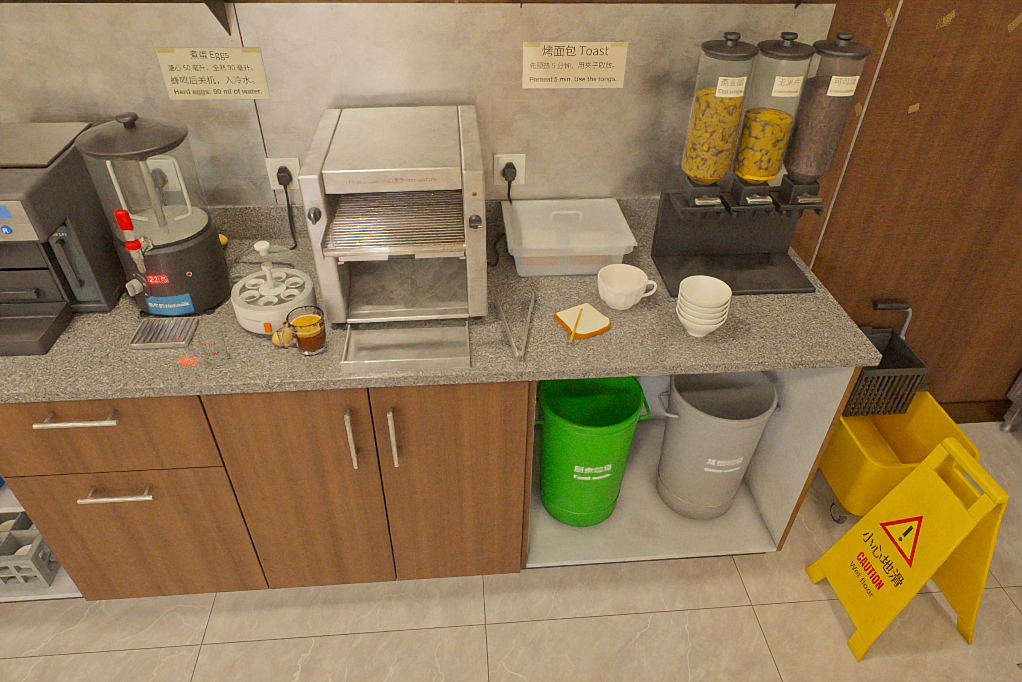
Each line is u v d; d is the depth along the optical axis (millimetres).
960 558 1822
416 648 1877
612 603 1997
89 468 1546
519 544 1867
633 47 1658
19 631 1895
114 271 1602
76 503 1614
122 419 1463
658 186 1896
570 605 1989
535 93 1707
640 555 1993
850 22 1674
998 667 1863
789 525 1956
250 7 1532
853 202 1993
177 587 1854
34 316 1559
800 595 2029
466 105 1710
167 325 1525
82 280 1530
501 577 2059
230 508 1672
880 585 1825
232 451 1552
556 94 1713
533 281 1729
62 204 1401
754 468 2157
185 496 1631
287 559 1819
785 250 1835
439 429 1565
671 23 1631
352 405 1496
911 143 1891
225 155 1736
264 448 1554
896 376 2131
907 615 1983
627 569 2089
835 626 1951
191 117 1670
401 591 2015
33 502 1599
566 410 2092
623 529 2066
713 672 1838
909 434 2291
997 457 2495
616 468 1919
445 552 1861
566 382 2024
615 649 1885
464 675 1819
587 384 2043
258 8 1535
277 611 1957
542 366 1457
